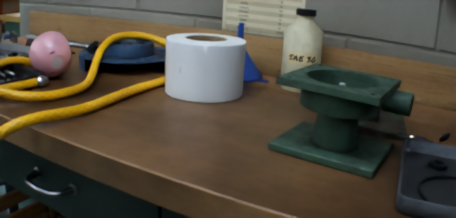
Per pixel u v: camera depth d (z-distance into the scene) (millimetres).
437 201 444
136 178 509
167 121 664
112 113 683
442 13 820
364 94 481
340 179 501
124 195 600
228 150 570
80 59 961
